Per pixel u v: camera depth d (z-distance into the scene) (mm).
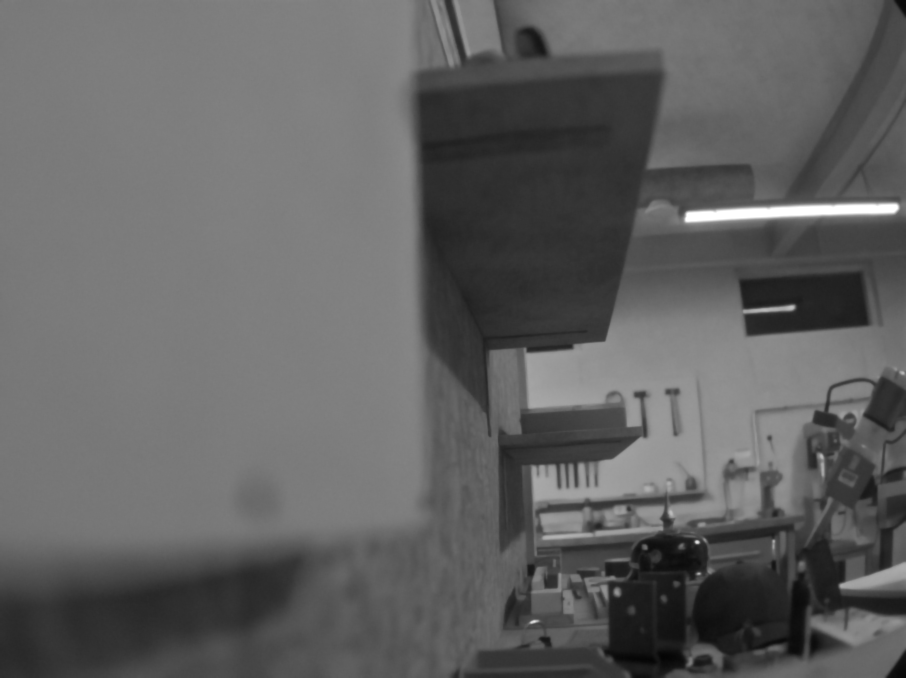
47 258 88
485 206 727
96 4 98
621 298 5025
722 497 4580
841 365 4611
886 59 2524
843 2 2334
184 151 130
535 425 1480
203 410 132
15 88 79
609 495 4701
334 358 218
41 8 83
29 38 81
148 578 198
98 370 99
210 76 142
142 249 114
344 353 229
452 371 876
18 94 80
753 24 2627
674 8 2580
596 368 4945
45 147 88
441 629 672
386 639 466
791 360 4695
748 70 2980
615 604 838
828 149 3580
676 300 4949
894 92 2574
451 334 891
